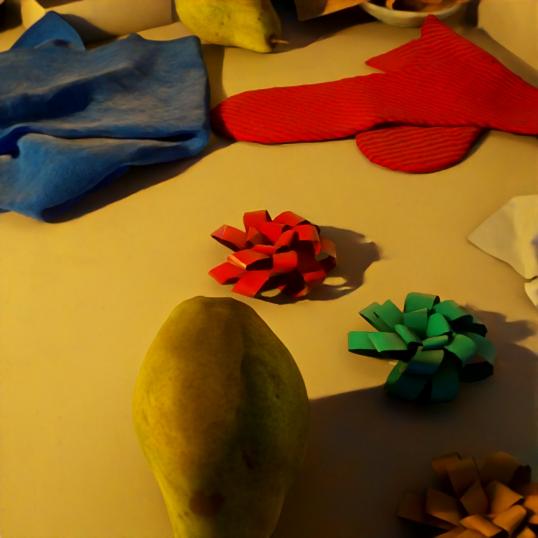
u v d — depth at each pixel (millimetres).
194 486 239
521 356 344
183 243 403
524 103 516
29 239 404
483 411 320
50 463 297
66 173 414
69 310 364
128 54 543
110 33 596
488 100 509
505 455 290
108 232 409
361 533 276
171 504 248
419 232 412
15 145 452
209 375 239
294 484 292
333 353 345
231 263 371
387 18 601
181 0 557
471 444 307
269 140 474
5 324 356
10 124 443
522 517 259
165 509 283
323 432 311
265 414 241
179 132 461
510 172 458
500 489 268
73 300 369
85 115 481
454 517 261
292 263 362
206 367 240
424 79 524
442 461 287
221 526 243
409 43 586
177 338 249
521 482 280
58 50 544
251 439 238
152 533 275
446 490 275
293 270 385
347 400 324
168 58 553
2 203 411
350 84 523
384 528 278
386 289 377
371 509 284
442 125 486
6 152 463
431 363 315
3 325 355
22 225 414
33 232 409
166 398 239
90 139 450
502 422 315
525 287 368
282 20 627
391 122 491
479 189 443
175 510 248
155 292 374
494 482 270
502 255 395
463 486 271
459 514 263
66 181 412
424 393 326
